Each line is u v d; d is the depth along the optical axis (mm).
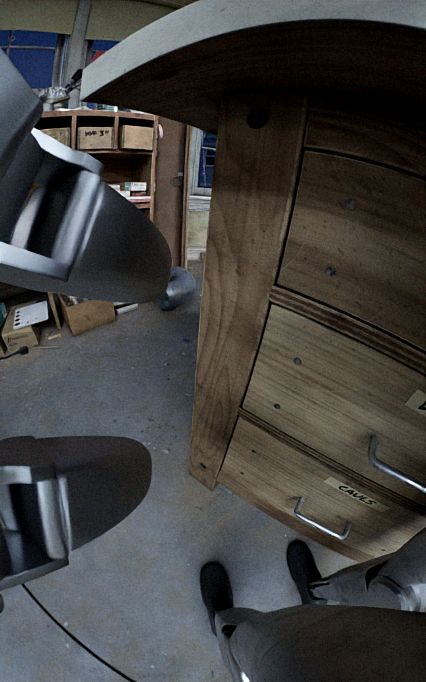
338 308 192
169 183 1614
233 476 466
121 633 247
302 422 277
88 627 238
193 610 323
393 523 241
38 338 1046
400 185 114
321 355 223
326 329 208
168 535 481
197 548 460
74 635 209
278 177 168
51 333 1108
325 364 224
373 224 142
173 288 1324
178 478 622
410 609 106
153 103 172
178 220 1769
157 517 517
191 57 86
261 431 335
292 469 332
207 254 253
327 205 157
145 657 205
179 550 451
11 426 640
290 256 198
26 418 684
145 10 587
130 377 935
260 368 282
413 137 89
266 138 154
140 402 838
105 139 743
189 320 1340
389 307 161
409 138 91
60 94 560
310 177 153
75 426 707
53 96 546
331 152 135
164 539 470
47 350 997
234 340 287
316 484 313
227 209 212
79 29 542
